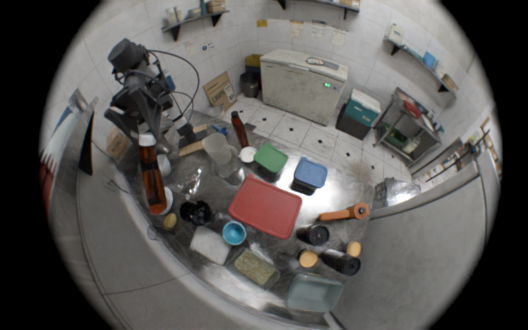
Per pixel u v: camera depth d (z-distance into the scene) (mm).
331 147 1725
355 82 1584
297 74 1417
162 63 841
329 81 1285
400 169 1519
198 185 575
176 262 327
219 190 565
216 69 1573
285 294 342
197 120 794
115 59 71
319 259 413
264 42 1711
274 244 454
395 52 773
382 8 426
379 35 786
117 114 129
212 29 1067
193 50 1071
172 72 1017
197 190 562
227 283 350
